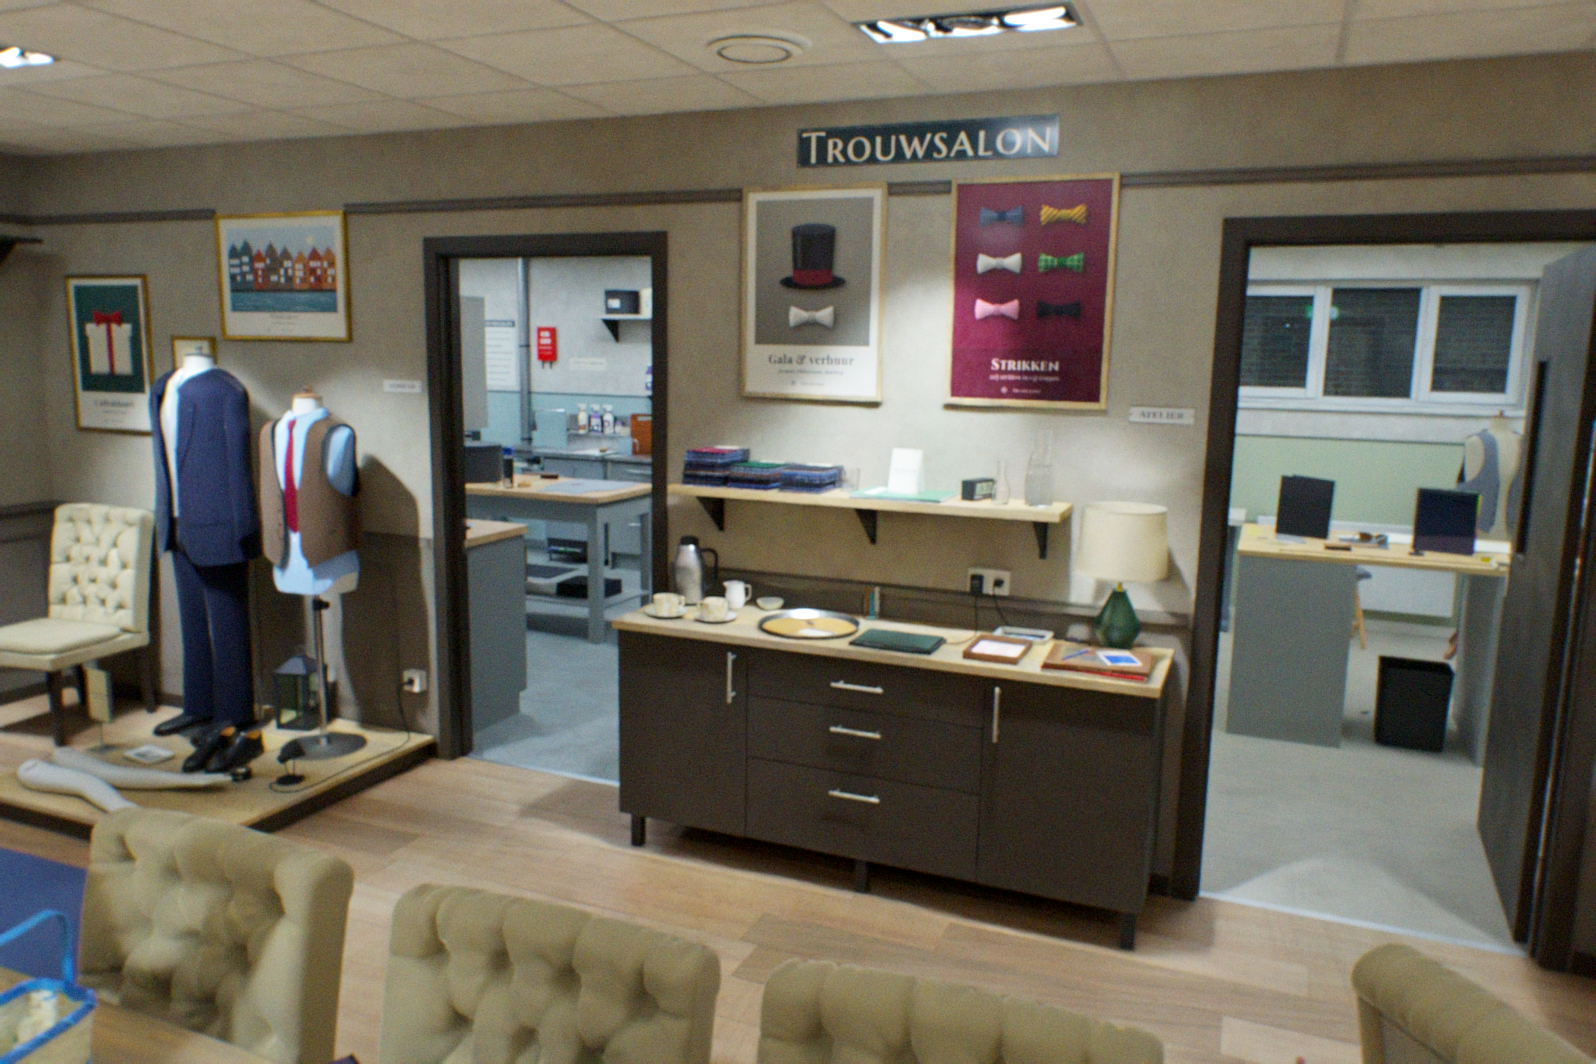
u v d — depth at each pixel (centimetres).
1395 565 508.2
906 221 383.8
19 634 502.2
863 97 381.3
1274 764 506.5
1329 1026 308.8
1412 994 149.3
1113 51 317.6
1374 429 742.4
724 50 312.6
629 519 899.6
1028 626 387.1
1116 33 299.7
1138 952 345.2
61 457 563.1
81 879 377.5
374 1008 308.9
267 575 520.5
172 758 461.4
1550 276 392.7
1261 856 413.0
